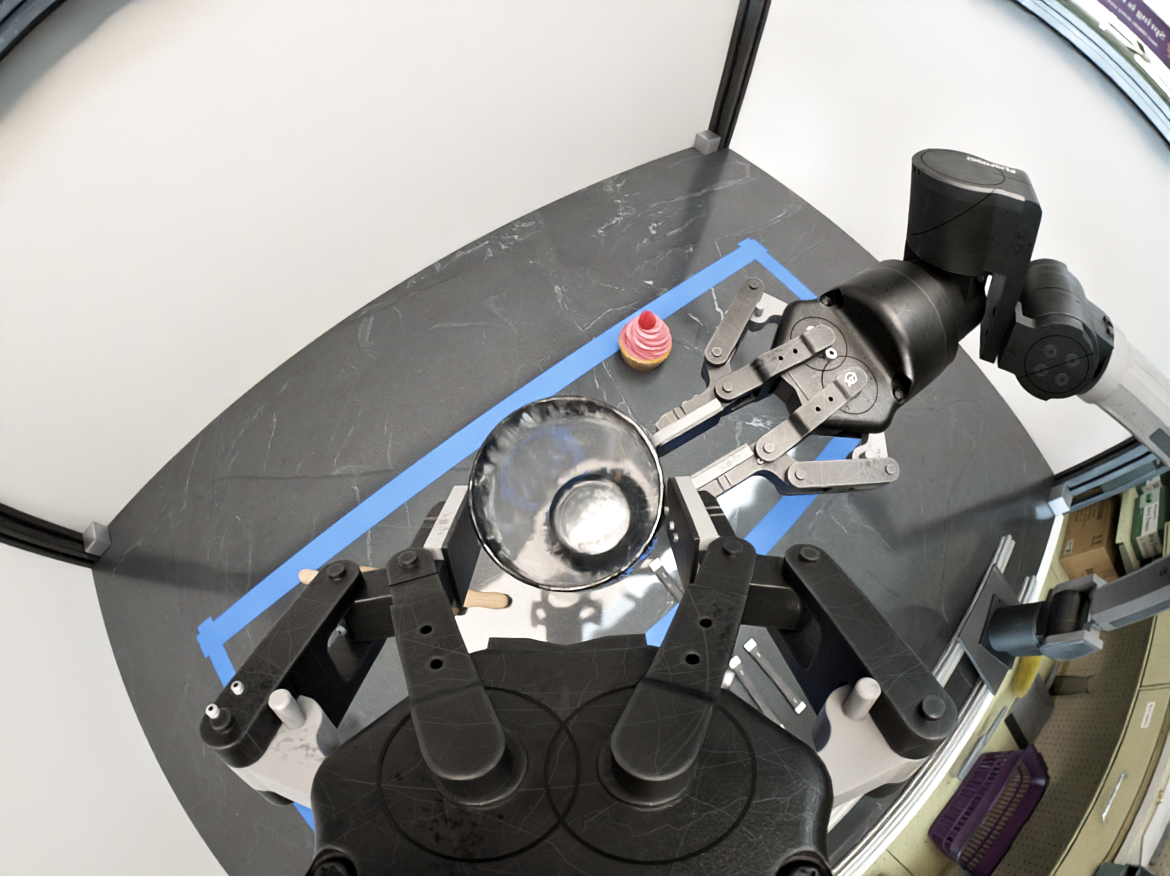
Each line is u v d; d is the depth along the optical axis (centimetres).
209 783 30.0
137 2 9.1
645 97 57.1
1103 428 37.2
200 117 22.3
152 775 26.7
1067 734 58.3
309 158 34.5
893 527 46.5
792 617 9.3
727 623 7.1
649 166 71.1
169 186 24.7
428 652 6.7
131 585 38.7
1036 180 31.3
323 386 51.6
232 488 45.6
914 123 42.8
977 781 70.0
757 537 45.9
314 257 44.7
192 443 47.6
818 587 8.2
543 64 42.6
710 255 62.1
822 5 39.1
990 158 35.9
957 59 29.6
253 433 48.7
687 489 12.9
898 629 41.4
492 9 32.3
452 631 7.2
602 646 7.7
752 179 71.7
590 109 53.5
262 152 30.1
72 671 24.5
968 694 37.1
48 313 20.3
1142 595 14.8
